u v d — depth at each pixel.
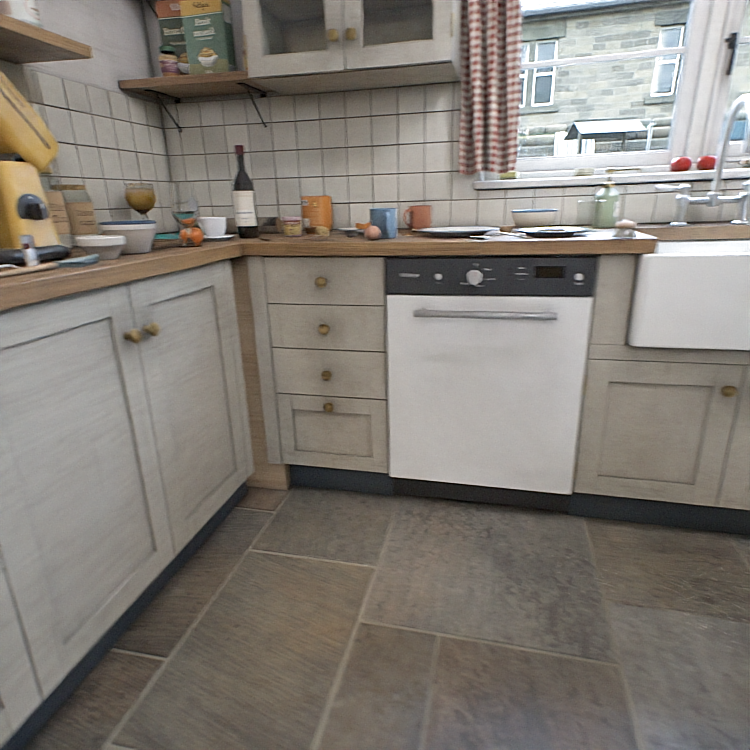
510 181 1.961
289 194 2.190
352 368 1.733
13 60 1.542
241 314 1.790
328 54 1.702
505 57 1.822
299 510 1.853
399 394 1.710
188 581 1.527
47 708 1.133
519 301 1.525
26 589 0.990
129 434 1.246
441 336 1.614
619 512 1.738
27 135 1.196
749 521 1.648
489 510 1.821
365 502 1.889
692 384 1.500
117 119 1.975
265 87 2.000
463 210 2.048
